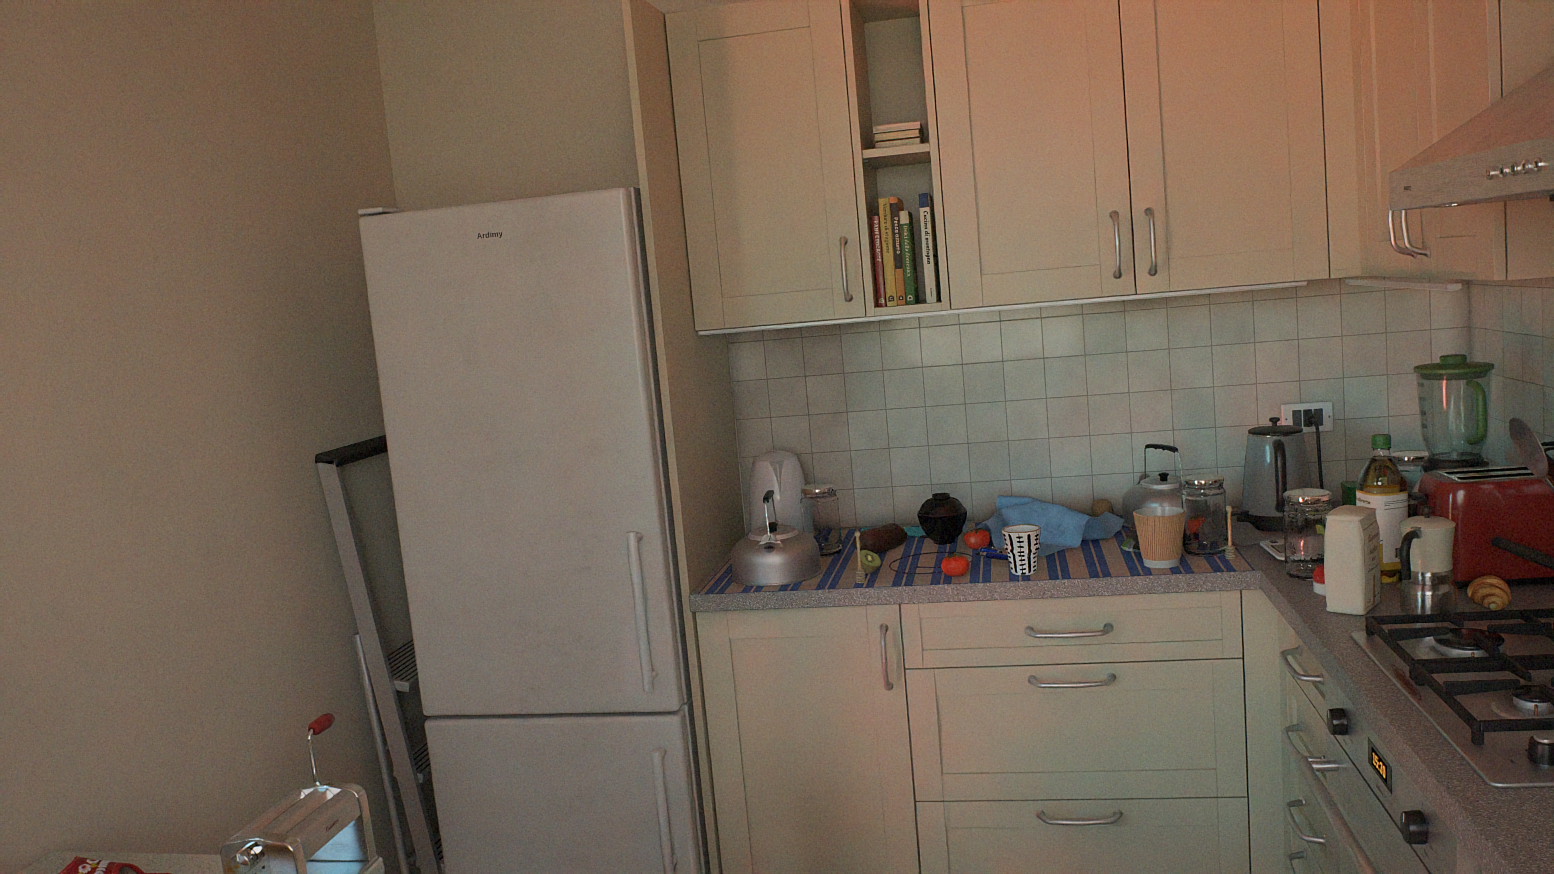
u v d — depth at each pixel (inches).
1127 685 97.48
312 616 107.41
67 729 78.52
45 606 77.46
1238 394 114.28
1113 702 98.19
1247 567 93.80
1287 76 97.65
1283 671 93.52
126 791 83.37
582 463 99.71
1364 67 93.51
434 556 103.38
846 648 101.71
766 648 103.01
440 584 103.65
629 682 101.69
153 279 89.71
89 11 84.55
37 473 77.56
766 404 122.87
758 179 107.10
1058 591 95.94
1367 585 79.25
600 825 104.09
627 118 121.68
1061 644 98.31
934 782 101.62
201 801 91.03
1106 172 101.32
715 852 105.46
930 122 103.39
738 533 121.88
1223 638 95.54
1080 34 100.44
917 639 100.15
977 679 99.70
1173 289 101.65
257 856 63.51
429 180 126.47
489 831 106.18
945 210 104.20
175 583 89.97
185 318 93.06
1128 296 103.46
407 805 112.35
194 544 92.40
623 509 99.61
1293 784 92.19
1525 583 81.86
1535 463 77.14
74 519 80.47
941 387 119.37
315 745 106.43
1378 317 111.01
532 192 124.59
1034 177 102.75
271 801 99.58
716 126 107.12
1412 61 82.70
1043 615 98.25
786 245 107.47
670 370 101.19
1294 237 99.29
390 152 126.84
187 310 93.35
